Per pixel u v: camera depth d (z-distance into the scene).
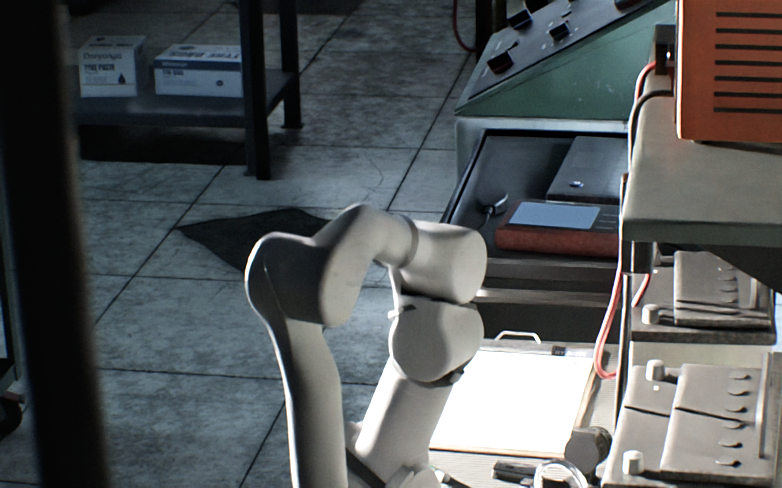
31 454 4.036
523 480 2.086
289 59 6.194
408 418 1.669
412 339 1.634
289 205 5.544
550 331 2.593
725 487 1.737
